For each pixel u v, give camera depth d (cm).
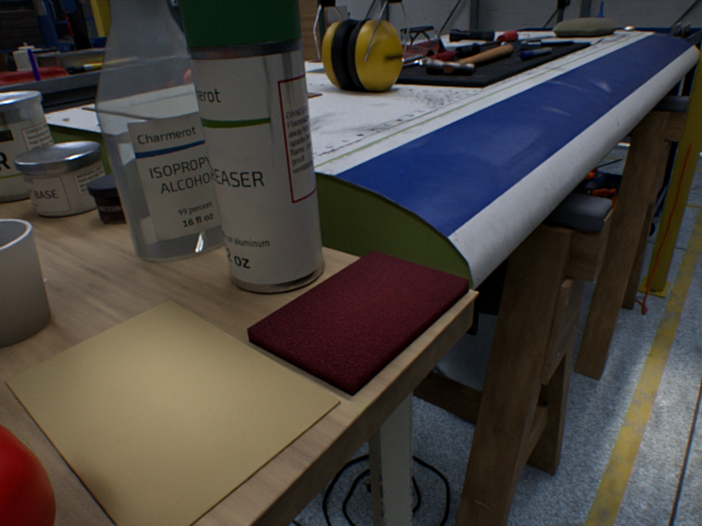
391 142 49.5
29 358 27.9
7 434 15.5
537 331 67.2
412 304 28.8
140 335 29.0
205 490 19.3
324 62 76.5
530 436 88.3
